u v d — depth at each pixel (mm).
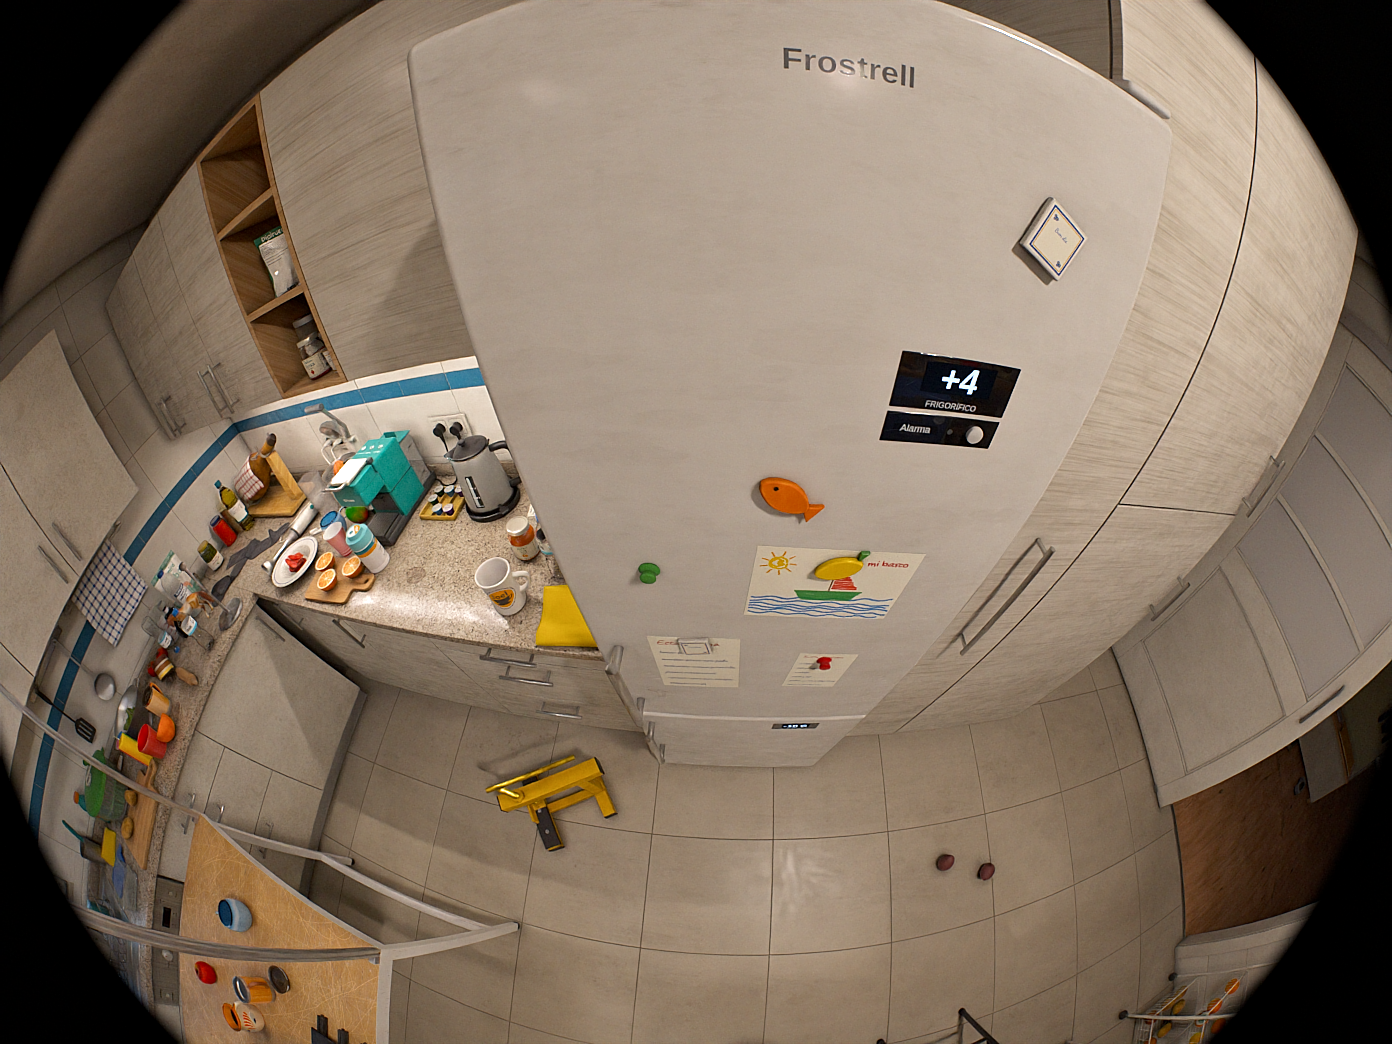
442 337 631
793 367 302
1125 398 345
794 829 1250
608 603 572
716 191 212
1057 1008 429
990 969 694
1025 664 918
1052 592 659
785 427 343
